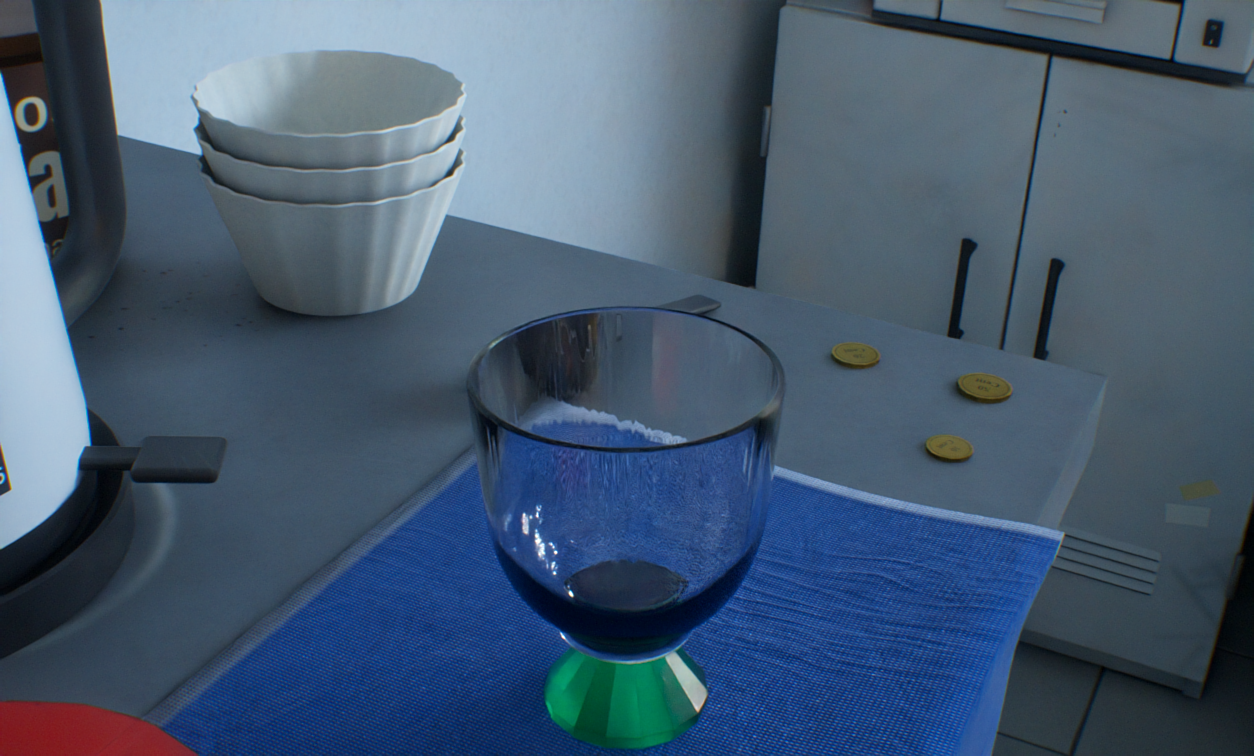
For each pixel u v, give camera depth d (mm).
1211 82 1621
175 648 518
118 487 561
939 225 1813
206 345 705
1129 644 1915
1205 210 1667
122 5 947
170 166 897
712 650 527
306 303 731
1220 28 1576
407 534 580
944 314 1854
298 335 719
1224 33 1583
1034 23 1667
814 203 1874
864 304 1897
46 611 516
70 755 331
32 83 701
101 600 539
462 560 567
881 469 637
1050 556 569
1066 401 694
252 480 610
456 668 513
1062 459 650
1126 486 1835
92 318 726
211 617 534
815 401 685
